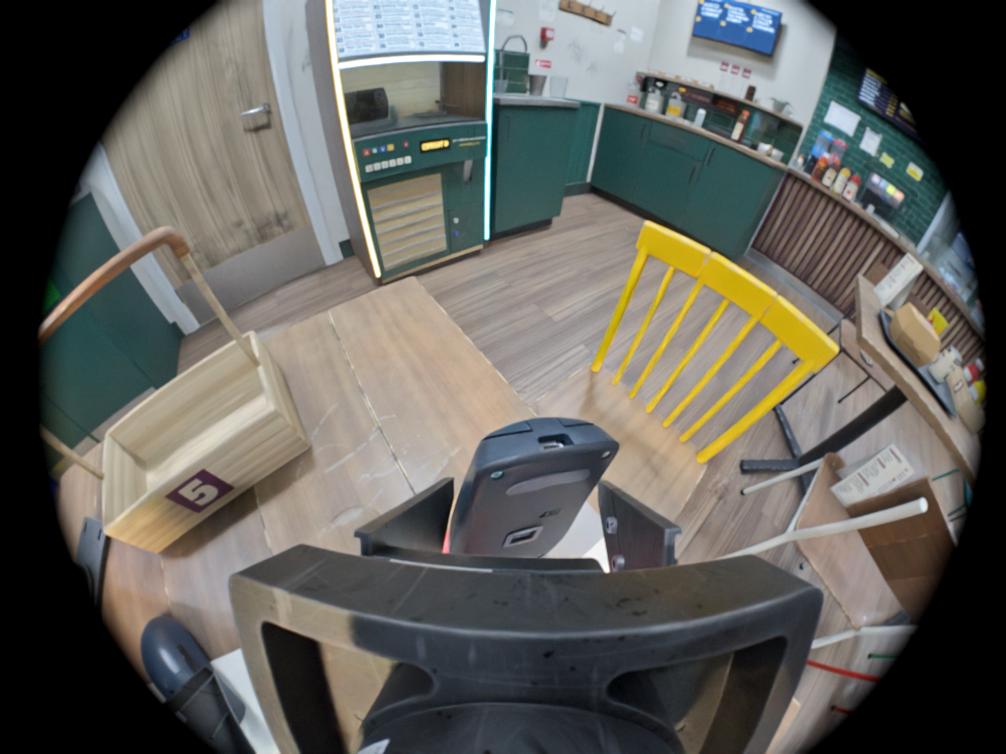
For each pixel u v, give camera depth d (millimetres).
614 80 1983
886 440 1152
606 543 112
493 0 786
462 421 292
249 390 286
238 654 137
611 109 2111
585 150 2410
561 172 1835
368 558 50
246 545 195
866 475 460
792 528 514
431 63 1211
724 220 1921
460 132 1193
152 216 843
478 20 881
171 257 1039
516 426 110
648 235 515
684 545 879
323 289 1603
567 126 1585
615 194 2589
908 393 402
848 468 533
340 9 590
